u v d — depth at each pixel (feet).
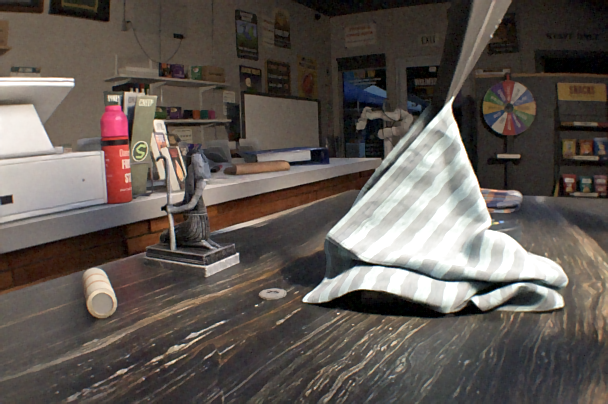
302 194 4.493
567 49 17.822
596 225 1.915
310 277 1.435
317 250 1.774
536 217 2.203
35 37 9.584
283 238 2.006
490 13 1.140
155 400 0.730
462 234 1.271
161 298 1.264
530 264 1.117
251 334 1.019
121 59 12.184
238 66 17.023
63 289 1.325
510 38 19.150
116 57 11.958
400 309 1.132
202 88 15.153
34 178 2.091
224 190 3.350
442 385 0.753
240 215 3.627
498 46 19.512
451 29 1.141
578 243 1.628
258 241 1.963
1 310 1.101
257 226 2.297
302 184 4.482
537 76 12.067
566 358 0.776
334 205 2.889
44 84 2.348
